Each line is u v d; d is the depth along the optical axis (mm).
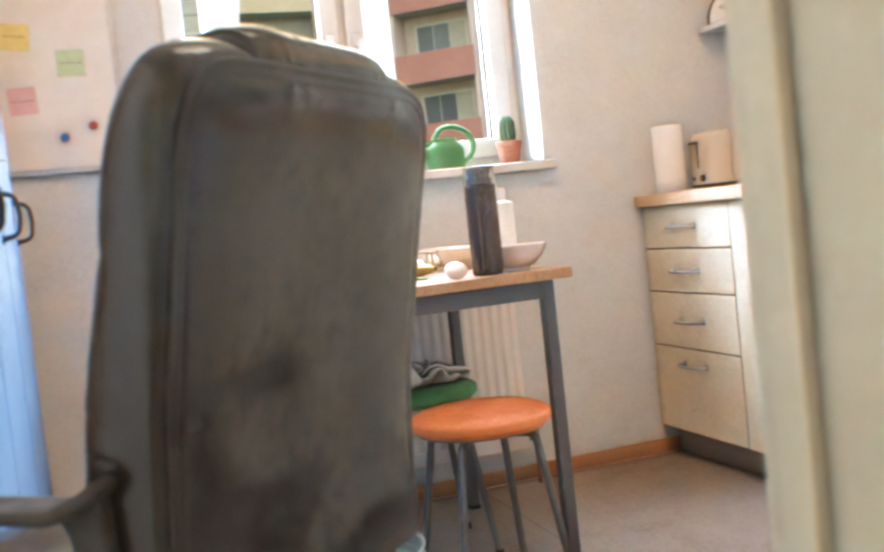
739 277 2969
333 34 3241
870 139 437
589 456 3414
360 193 1090
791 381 492
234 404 924
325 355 1078
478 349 3181
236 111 864
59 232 2869
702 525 2696
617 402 3457
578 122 3385
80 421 2899
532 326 3348
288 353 1009
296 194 972
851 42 441
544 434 3371
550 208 3359
